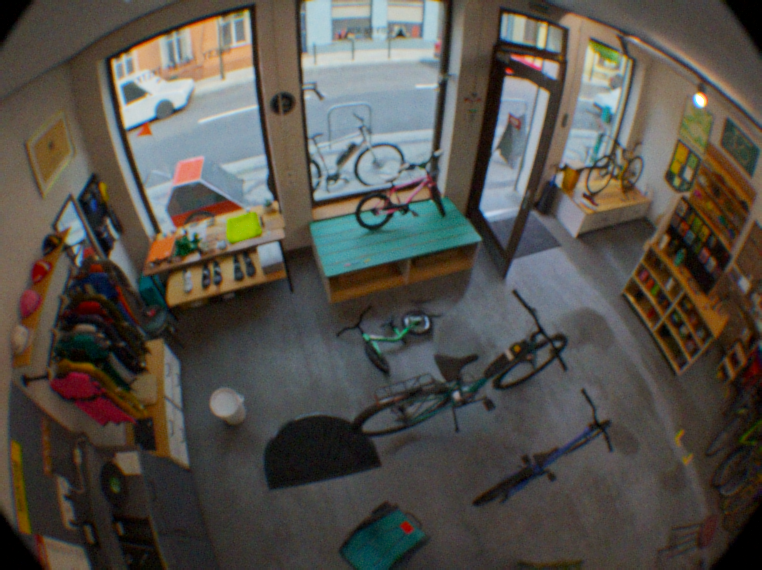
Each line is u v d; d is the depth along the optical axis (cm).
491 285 358.3
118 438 175.3
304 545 185.9
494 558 174.7
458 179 382.1
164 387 225.1
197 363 286.7
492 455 237.5
